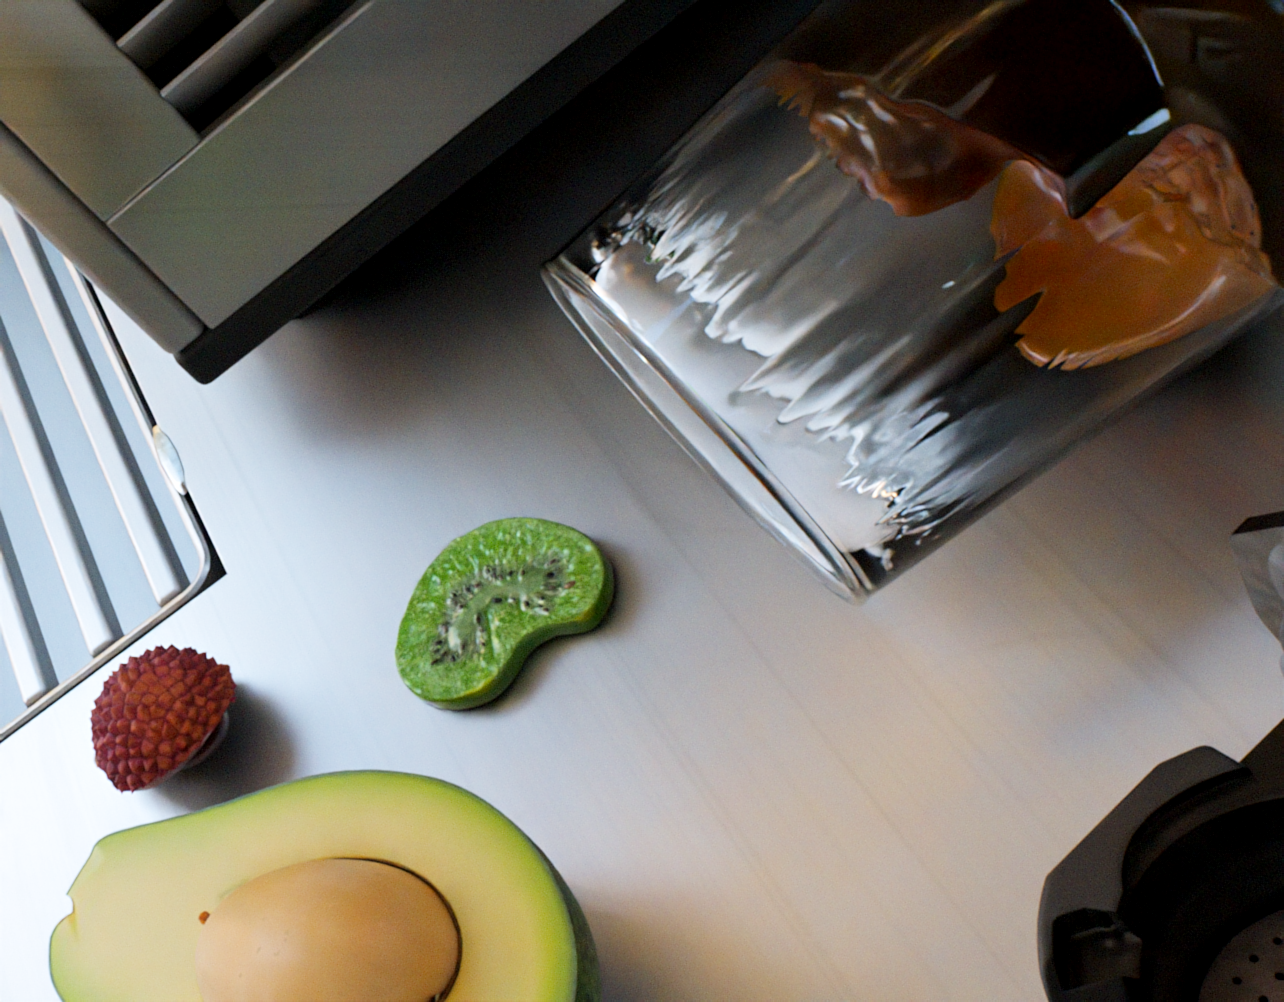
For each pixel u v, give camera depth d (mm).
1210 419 287
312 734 367
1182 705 268
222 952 295
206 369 409
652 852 308
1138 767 268
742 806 302
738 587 323
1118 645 278
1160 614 277
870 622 305
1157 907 231
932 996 269
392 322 414
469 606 352
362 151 380
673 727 317
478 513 369
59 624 529
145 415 454
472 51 370
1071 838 268
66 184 366
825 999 278
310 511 400
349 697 366
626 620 334
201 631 402
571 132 409
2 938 392
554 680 338
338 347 421
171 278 389
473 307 400
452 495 376
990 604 294
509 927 274
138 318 394
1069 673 281
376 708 360
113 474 449
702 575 329
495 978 271
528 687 340
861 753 294
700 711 316
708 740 312
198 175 373
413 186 390
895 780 289
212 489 423
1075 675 280
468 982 274
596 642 336
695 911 298
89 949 338
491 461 374
